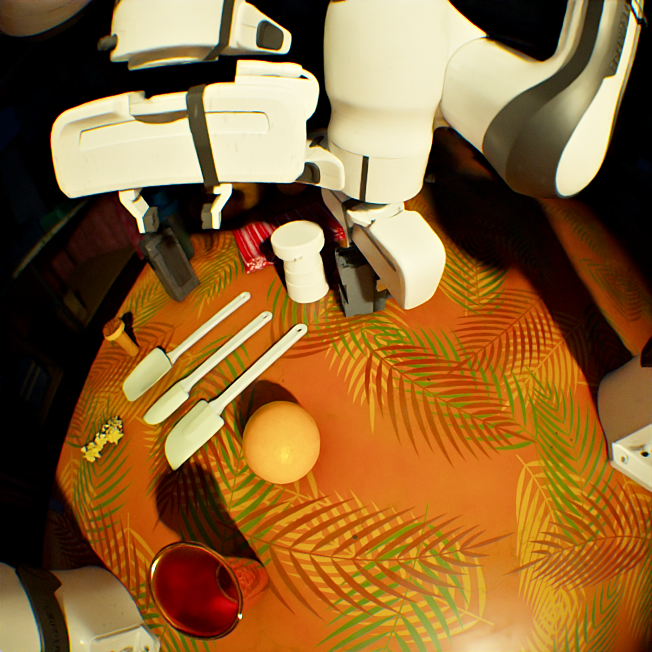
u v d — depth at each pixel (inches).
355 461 11.05
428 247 9.38
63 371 56.76
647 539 4.74
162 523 9.66
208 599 6.67
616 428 8.37
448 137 40.45
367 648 5.89
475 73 4.70
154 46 3.18
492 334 14.04
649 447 6.50
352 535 9.10
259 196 25.66
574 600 4.80
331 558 8.58
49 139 135.99
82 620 3.84
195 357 15.61
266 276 19.41
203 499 10.44
